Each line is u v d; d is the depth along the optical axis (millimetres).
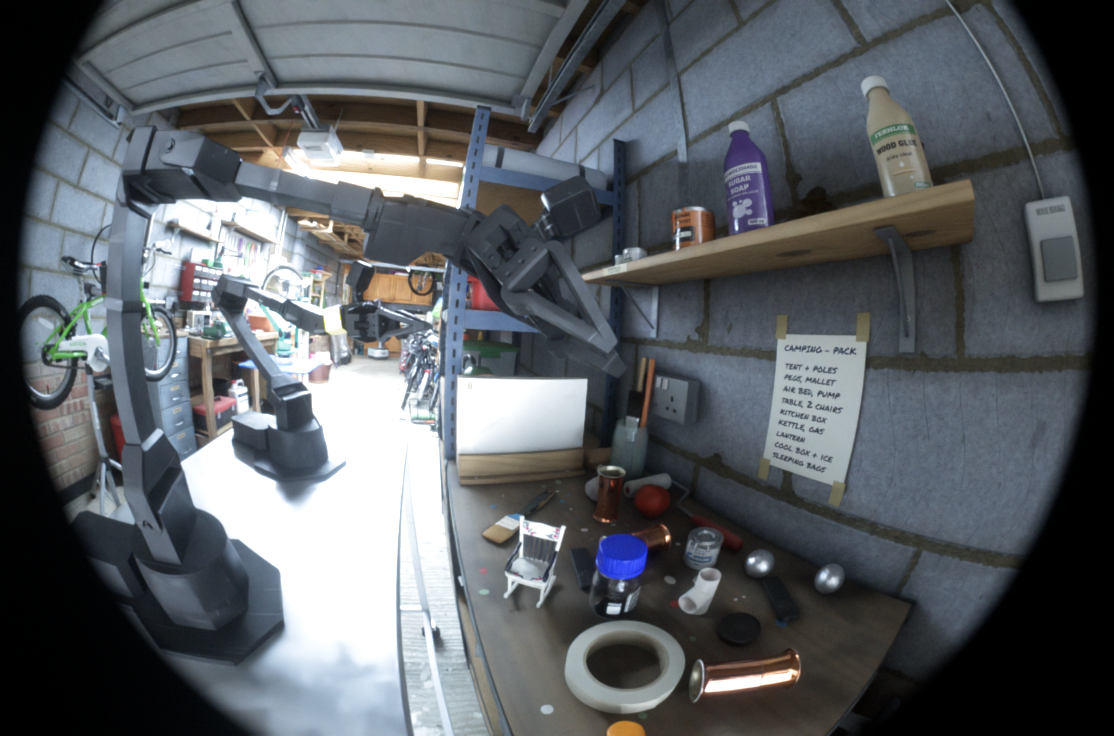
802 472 334
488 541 386
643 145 826
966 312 155
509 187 880
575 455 663
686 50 635
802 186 390
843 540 232
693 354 605
